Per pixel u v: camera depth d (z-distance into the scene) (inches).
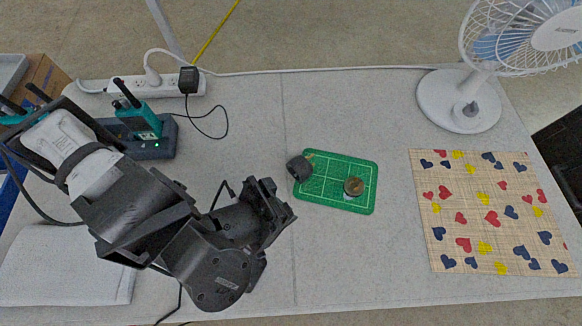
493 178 22.41
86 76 67.27
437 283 18.84
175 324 42.65
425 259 19.57
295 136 24.51
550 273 19.03
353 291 18.64
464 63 28.67
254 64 68.77
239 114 25.70
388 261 19.53
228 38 73.36
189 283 7.95
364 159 23.38
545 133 28.92
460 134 24.49
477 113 23.25
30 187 22.39
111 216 8.76
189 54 70.61
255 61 69.26
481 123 24.14
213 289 8.49
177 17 77.62
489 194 21.77
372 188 22.02
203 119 25.46
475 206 21.32
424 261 19.51
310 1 80.64
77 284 18.15
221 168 23.07
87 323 17.93
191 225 9.54
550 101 62.63
